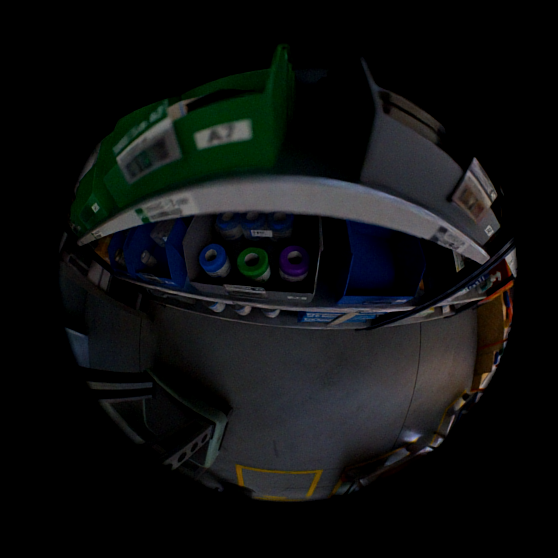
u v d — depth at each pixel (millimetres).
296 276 318
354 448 416
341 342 778
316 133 134
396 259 399
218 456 360
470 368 439
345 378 689
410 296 302
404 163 63
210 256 341
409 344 736
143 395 287
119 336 668
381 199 85
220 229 365
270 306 363
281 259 314
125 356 605
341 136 101
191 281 316
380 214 98
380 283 375
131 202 93
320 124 166
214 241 422
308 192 92
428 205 85
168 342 736
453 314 678
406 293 336
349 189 86
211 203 102
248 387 671
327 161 96
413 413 466
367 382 665
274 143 79
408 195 86
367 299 320
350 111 68
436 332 739
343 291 309
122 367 543
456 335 684
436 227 89
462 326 705
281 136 102
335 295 365
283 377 703
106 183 51
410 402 529
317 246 292
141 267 353
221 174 89
